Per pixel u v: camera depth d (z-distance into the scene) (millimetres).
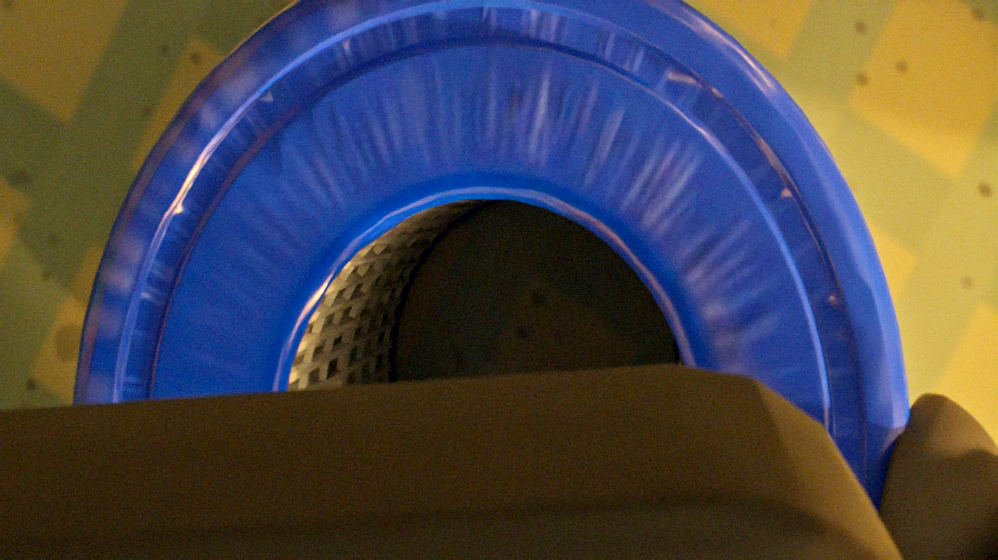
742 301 264
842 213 263
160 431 92
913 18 400
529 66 265
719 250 264
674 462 81
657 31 264
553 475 81
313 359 301
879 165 401
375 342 377
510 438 87
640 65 265
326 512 78
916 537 258
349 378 361
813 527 77
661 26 264
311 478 83
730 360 265
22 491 84
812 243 264
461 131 265
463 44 265
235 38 406
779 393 264
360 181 266
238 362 268
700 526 76
